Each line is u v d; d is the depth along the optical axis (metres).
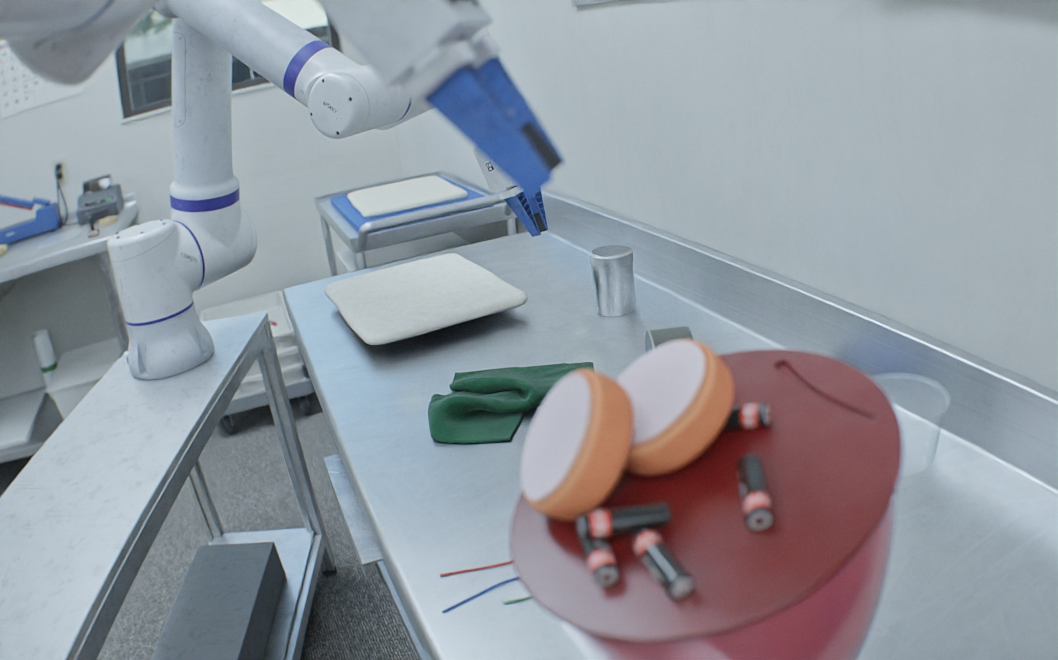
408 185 2.400
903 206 0.891
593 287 1.357
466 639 0.651
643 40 1.354
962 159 0.781
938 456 0.809
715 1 1.130
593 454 0.431
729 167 1.219
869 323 0.951
